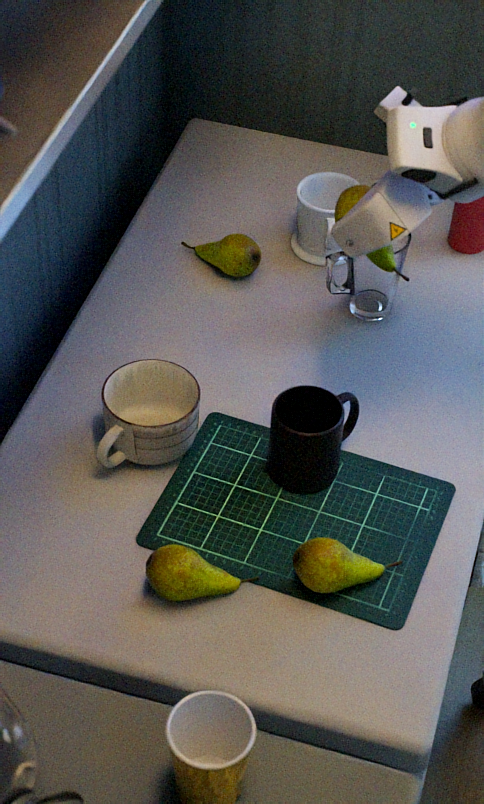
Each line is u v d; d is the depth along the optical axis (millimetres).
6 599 1483
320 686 1422
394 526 1569
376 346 1780
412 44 2027
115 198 2074
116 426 1570
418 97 2081
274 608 1487
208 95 2182
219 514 1572
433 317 1823
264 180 2018
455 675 2454
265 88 2144
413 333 1800
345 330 1799
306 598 1495
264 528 1560
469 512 1592
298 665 1438
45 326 1903
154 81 2131
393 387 1729
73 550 1532
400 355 1770
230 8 2070
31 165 924
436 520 1578
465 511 1592
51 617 1469
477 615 2546
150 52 2079
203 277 1862
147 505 1580
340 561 1466
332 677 1430
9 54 1014
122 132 2035
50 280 1880
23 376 1864
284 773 1320
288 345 1775
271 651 1449
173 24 2115
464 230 1890
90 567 1516
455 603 1502
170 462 1628
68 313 1985
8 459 1622
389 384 1732
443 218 1970
